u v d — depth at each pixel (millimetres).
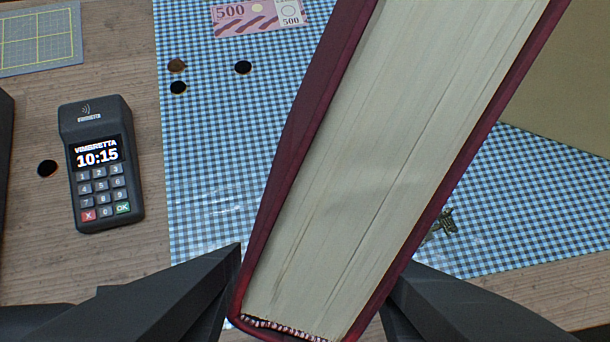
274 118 586
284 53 634
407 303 102
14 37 628
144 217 515
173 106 589
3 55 613
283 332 121
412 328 114
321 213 106
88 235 509
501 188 552
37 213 518
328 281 113
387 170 102
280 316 118
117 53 625
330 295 115
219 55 629
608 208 545
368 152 100
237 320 115
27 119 573
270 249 110
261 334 117
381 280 113
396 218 106
